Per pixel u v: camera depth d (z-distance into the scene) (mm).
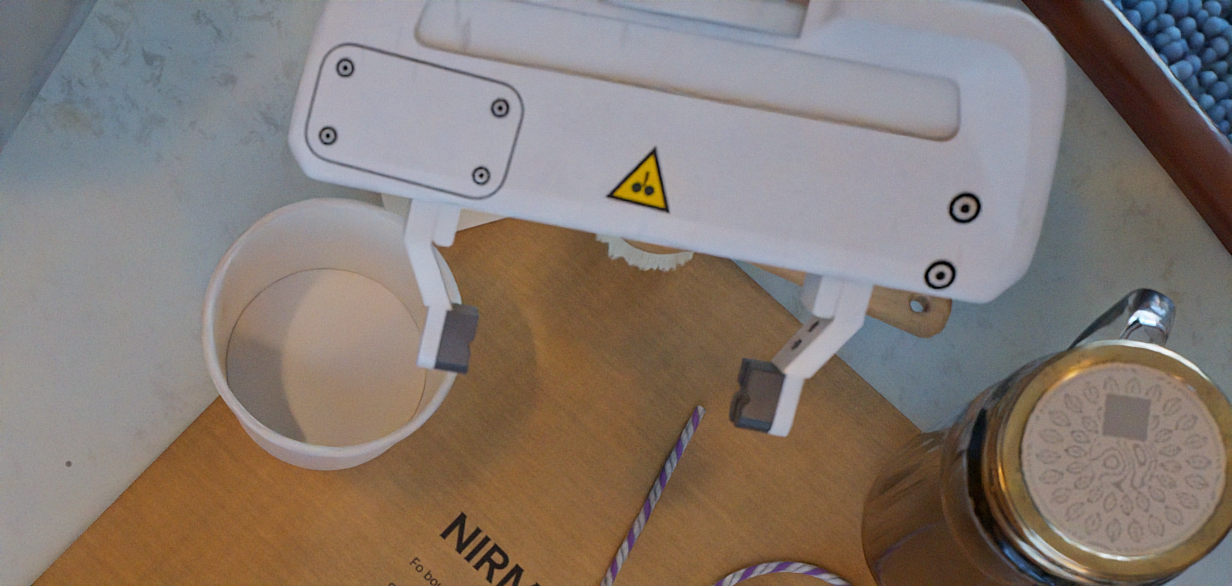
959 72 542
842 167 551
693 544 748
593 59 551
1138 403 615
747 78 549
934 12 530
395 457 752
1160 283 766
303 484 750
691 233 559
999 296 765
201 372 760
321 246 734
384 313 751
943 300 735
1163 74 765
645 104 550
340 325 750
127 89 775
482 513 749
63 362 760
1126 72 765
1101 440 613
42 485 753
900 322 735
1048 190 547
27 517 751
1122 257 767
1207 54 1508
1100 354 616
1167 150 765
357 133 558
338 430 744
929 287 559
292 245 728
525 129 554
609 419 754
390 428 745
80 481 753
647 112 551
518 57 552
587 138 554
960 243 554
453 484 750
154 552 746
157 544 747
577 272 762
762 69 548
